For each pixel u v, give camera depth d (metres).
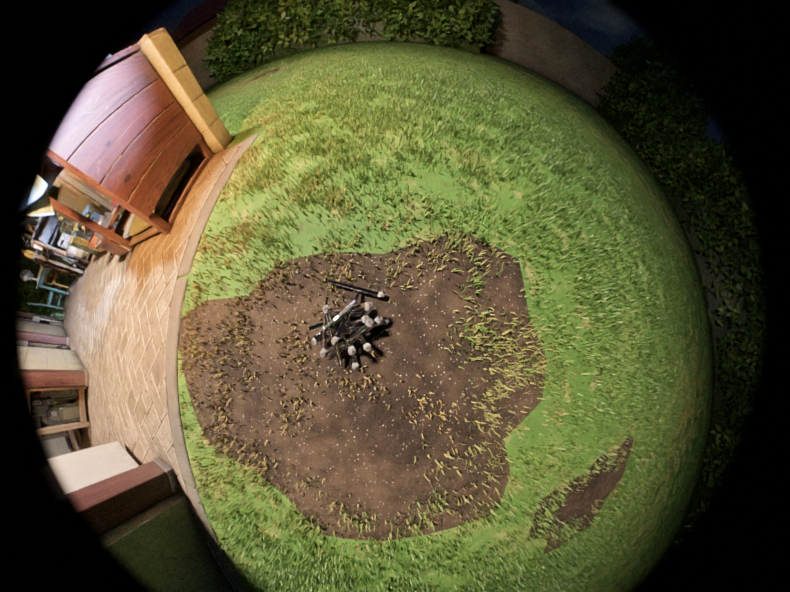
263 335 0.432
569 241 0.501
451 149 0.572
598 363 0.417
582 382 0.406
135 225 0.403
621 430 0.344
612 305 0.456
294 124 0.612
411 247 0.487
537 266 0.477
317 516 0.322
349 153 0.553
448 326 0.446
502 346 0.438
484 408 0.402
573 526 0.235
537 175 0.567
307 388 0.409
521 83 1.092
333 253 0.480
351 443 0.384
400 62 0.951
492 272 0.478
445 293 0.463
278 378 0.411
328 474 0.361
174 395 0.359
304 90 0.741
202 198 0.533
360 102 0.666
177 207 0.506
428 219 0.493
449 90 0.763
